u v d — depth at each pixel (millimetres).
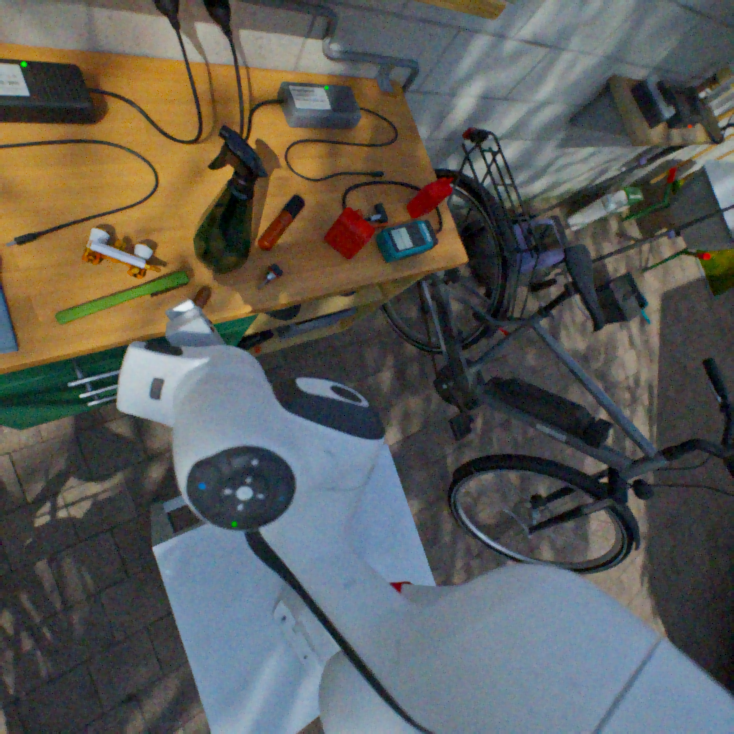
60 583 1193
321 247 874
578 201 3001
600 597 212
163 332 697
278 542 352
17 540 1166
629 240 3256
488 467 1559
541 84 1382
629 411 2779
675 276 3523
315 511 344
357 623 292
